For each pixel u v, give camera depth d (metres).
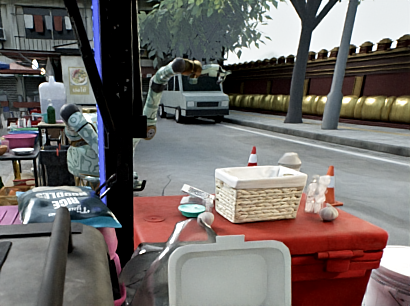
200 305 0.541
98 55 0.742
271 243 0.521
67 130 1.465
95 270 0.379
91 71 0.700
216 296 0.543
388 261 1.423
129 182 0.809
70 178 3.599
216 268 0.539
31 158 3.463
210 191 5.021
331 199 4.400
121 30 0.710
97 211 0.579
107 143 0.774
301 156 7.533
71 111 1.311
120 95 0.748
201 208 1.223
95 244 0.445
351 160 7.078
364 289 1.158
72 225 0.485
